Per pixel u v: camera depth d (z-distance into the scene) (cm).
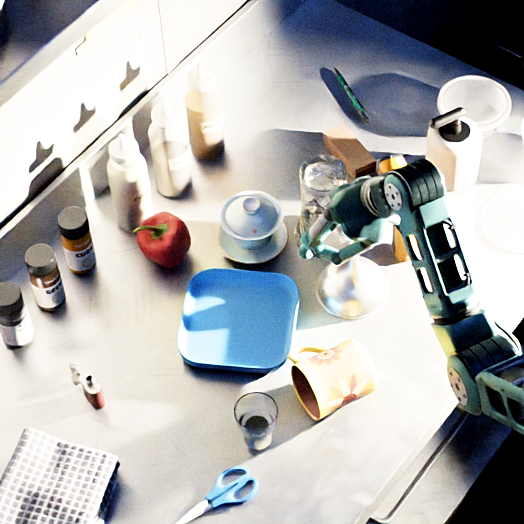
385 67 242.0
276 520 188.2
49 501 183.5
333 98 237.7
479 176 225.6
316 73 241.6
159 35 221.4
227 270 212.3
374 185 184.5
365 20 249.8
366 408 198.9
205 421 198.4
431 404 198.9
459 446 268.5
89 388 197.2
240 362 204.3
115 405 200.6
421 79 239.9
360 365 194.0
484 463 265.9
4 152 201.4
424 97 237.1
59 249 219.1
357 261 205.6
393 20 295.9
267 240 214.4
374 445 195.0
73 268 214.2
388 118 234.3
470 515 286.5
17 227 210.3
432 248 180.4
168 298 212.3
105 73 213.7
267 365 203.8
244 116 235.7
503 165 226.9
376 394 200.3
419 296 210.9
